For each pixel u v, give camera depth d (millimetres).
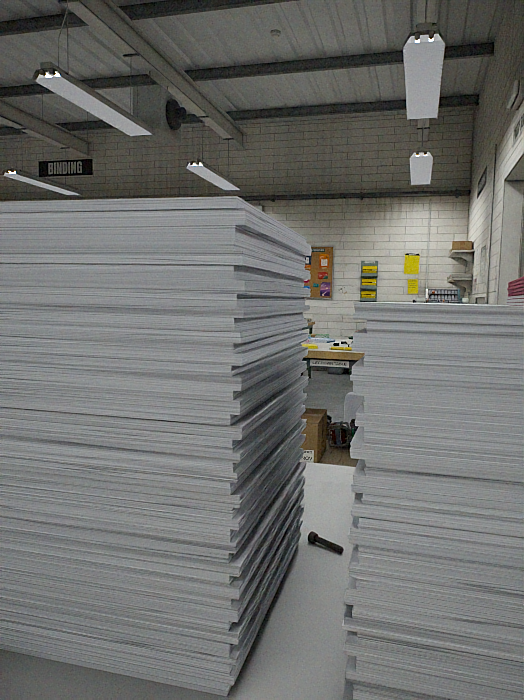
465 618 239
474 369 233
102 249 320
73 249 324
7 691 322
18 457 345
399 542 247
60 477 339
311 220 8475
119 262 317
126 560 330
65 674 337
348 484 696
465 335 233
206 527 318
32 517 347
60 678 333
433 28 4662
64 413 334
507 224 4507
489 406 232
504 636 236
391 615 249
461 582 239
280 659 356
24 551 348
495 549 237
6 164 9826
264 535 383
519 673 237
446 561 240
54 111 8346
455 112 7819
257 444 343
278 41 5832
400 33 5595
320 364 2855
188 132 8886
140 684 330
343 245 8379
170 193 9048
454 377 235
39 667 343
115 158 9259
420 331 238
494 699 240
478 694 242
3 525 353
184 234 306
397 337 241
